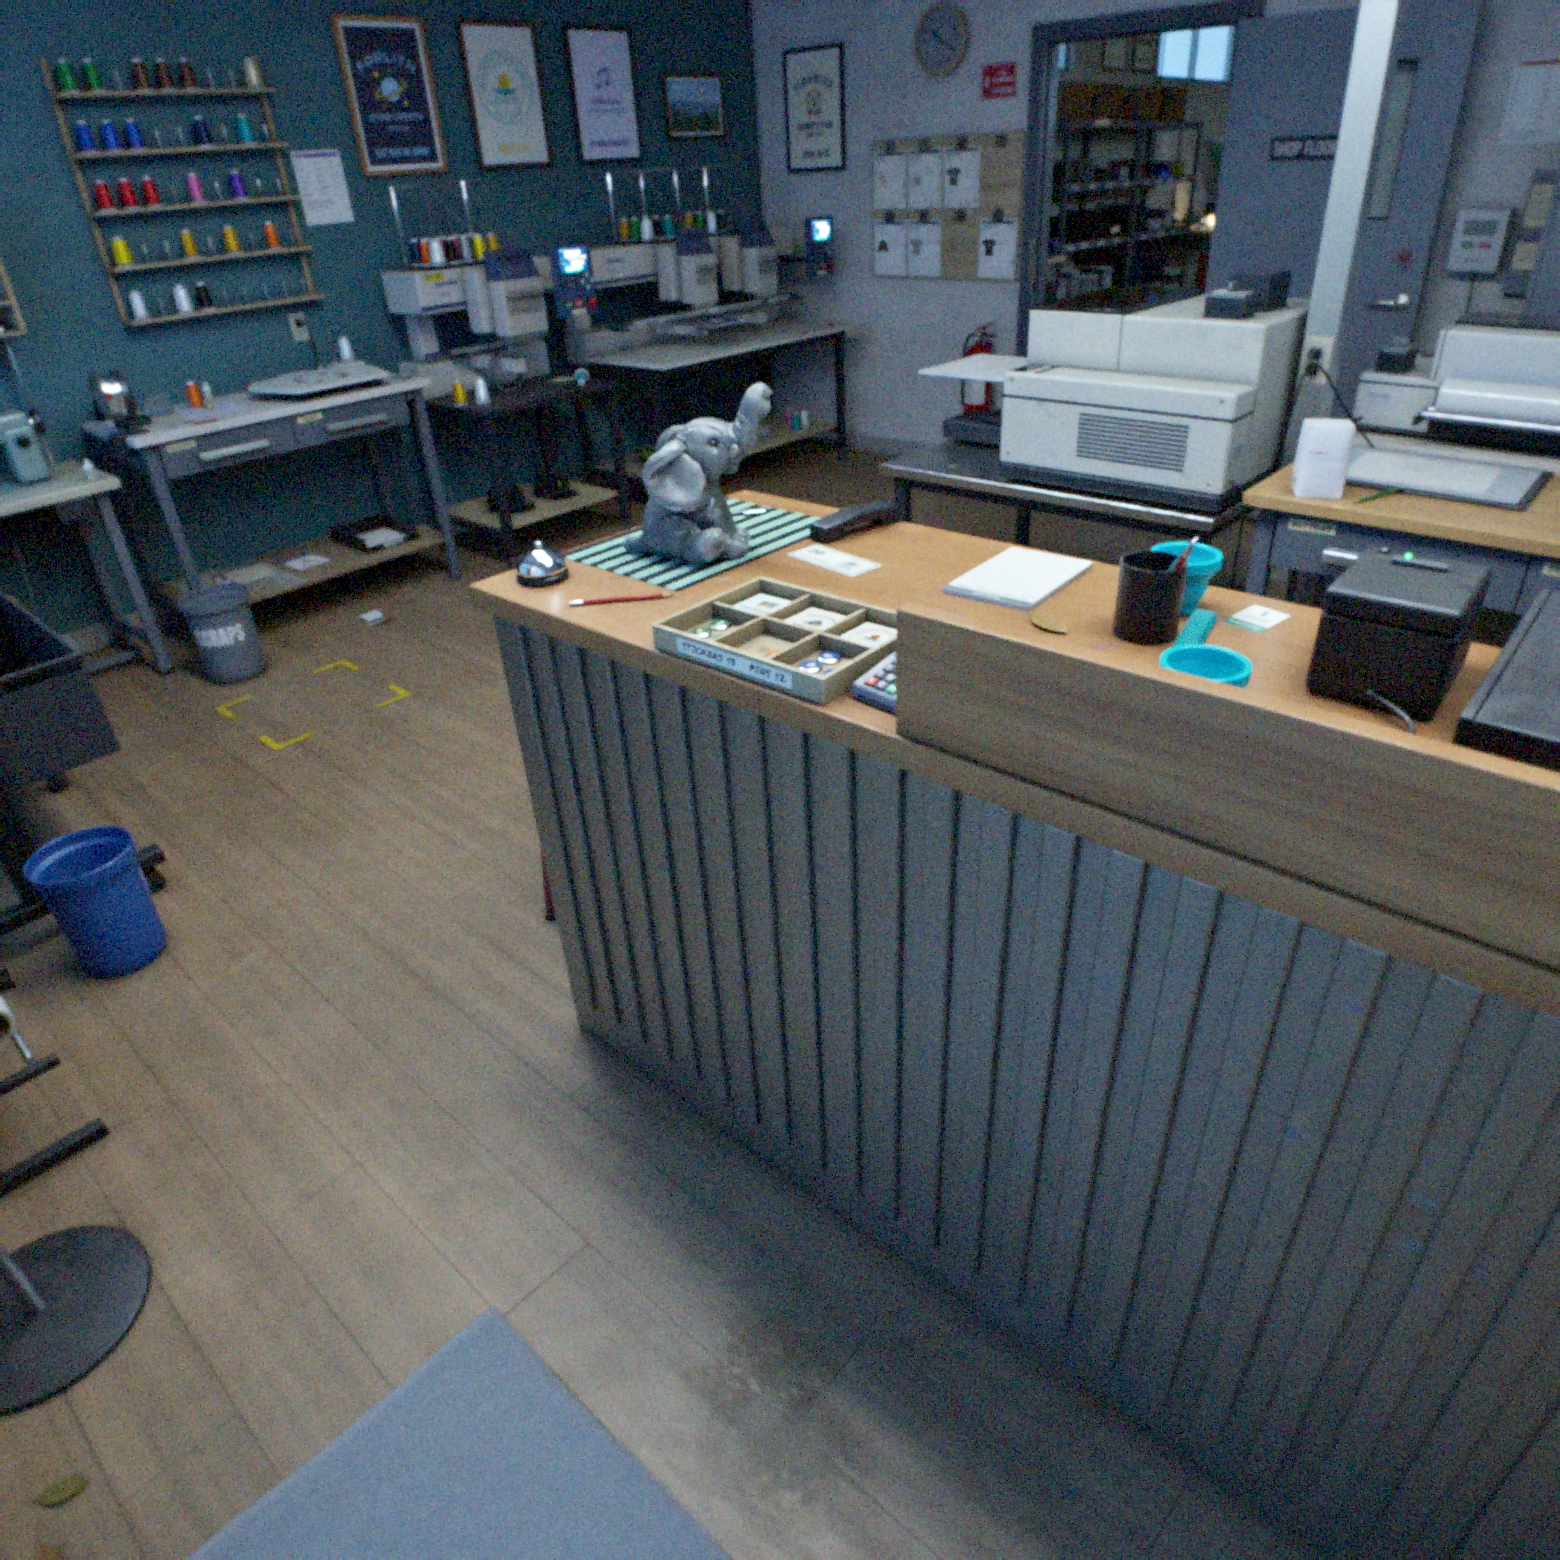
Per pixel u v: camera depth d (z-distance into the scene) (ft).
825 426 20.028
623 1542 4.397
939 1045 4.459
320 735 11.234
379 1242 5.763
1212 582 13.779
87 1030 7.364
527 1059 6.936
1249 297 8.148
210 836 9.563
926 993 4.369
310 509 15.428
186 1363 5.180
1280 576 9.379
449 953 7.934
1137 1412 4.669
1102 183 26.041
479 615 14.092
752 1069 5.710
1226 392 7.960
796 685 4.082
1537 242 12.356
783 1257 5.573
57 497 11.314
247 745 11.123
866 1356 5.075
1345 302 8.175
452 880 8.765
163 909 8.604
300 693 12.212
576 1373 5.070
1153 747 3.091
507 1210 5.913
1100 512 9.078
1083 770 3.301
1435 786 2.577
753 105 19.136
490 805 9.787
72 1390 5.068
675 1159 6.171
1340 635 3.732
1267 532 7.649
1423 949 2.747
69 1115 6.667
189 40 12.371
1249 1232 3.737
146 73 11.942
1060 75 25.963
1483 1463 3.434
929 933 4.194
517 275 14.488
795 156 19.053
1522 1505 3.344
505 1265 5.607
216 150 12.844
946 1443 4.697
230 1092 6.791
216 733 11.415
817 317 20.303
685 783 4.942
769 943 5.030
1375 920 2.808
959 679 3.491
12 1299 5.449
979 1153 4.590
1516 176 12.286
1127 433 8.603
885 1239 5.559
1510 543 6.513
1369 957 2.928
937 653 3.509
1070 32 14.981
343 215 14.414
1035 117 15.853
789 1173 5.989
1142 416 8.463
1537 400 7.681
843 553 5.553
